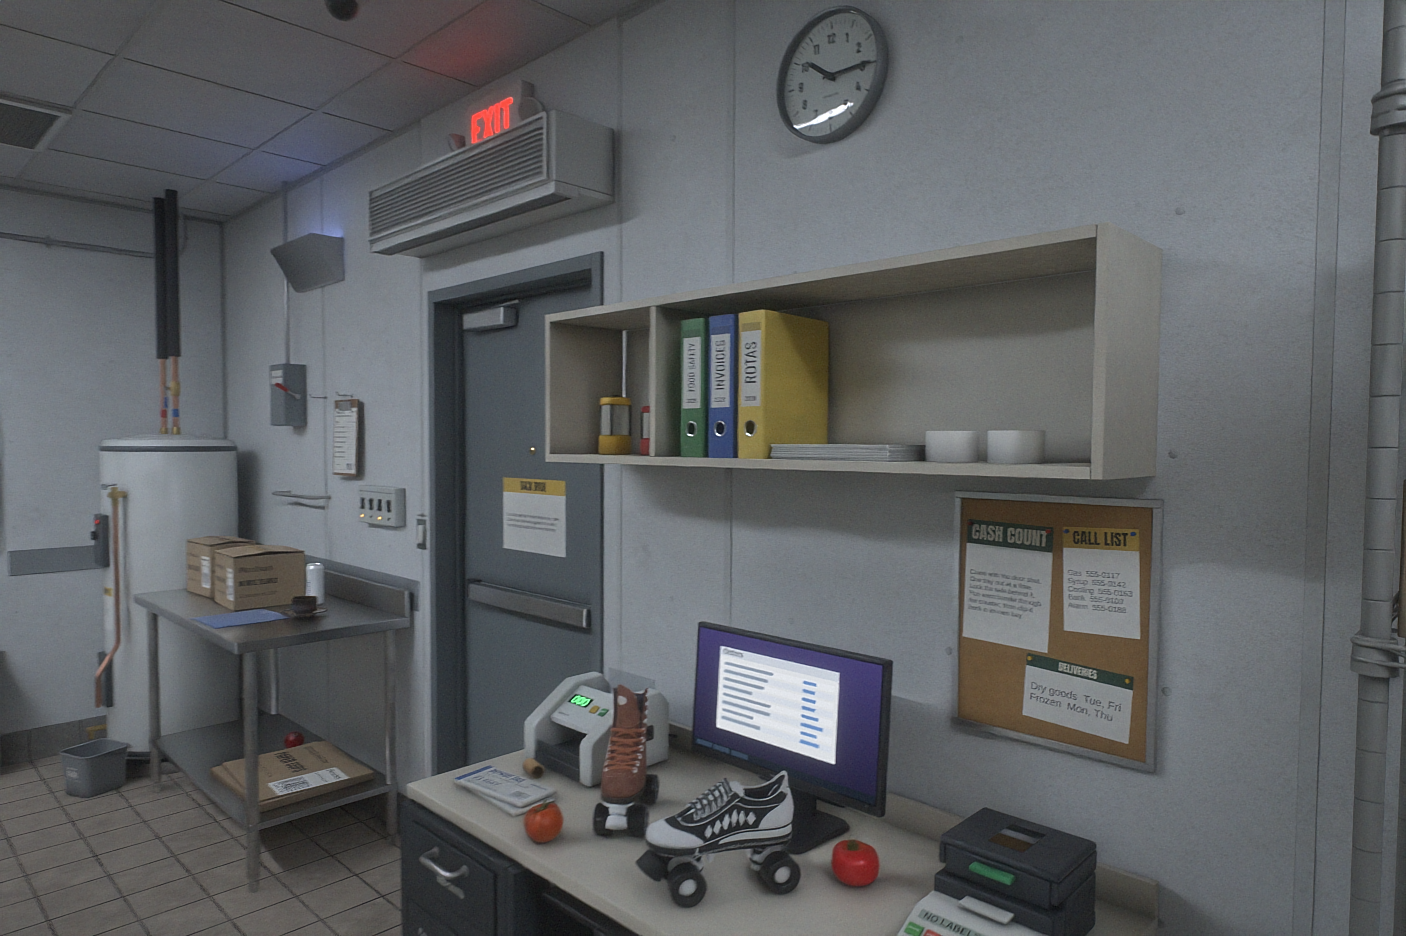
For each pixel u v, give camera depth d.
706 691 1.936
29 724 4.189
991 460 1.499
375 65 2.746
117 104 3.077
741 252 2.124
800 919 1.462
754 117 2.083
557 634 2.866
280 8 2.386
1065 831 1.608
